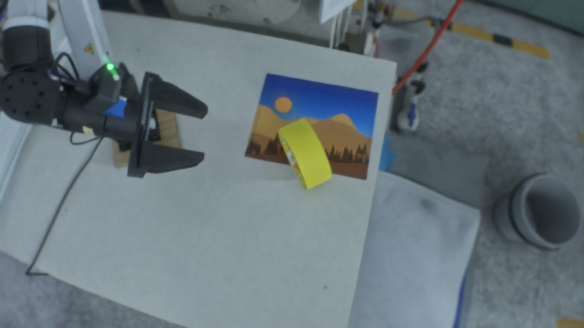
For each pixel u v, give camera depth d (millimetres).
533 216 1272
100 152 620
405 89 1466
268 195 590
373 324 974
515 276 1204
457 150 1267
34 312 1168
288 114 640
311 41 757
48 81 306
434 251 1014
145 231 572
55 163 614
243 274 548
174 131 616
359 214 578
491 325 1149
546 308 1159
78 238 567
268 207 583
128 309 1183
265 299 535
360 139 622
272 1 651
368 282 1013
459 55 1525
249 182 598
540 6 1470
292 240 565
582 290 1172
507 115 1423
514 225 1108
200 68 677
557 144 1377
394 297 961
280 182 598
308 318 525
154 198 590
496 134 1394
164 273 549
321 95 652
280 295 537
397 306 952
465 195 1210
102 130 359
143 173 373
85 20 417
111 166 611
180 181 600
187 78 669
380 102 647
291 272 548
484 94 1458
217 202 587
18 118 296
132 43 702
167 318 525
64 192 595
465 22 1591
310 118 636
